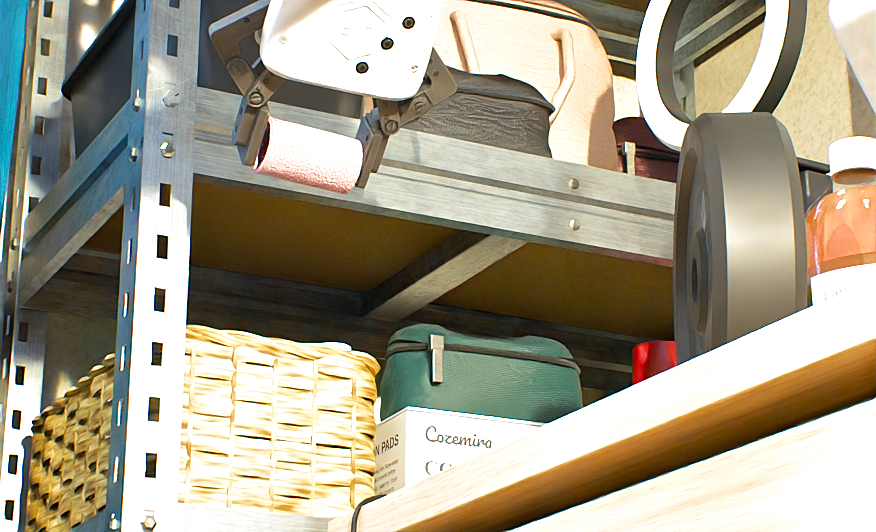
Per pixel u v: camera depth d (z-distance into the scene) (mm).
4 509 1565
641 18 1990
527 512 1055
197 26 1336
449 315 1768
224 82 1373
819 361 777
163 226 1275
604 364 1827
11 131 1507
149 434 1224
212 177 1308
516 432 1402
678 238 1120
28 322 1581
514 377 1441
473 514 1060
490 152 1419
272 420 1292
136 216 1276
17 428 1591
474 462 1034
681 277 1123
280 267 1659
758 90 1303
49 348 1626
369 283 1699
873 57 545
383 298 1685
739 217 961
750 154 983
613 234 1448
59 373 1623
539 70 1637
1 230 1492
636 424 893
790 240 957
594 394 1867
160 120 1299
